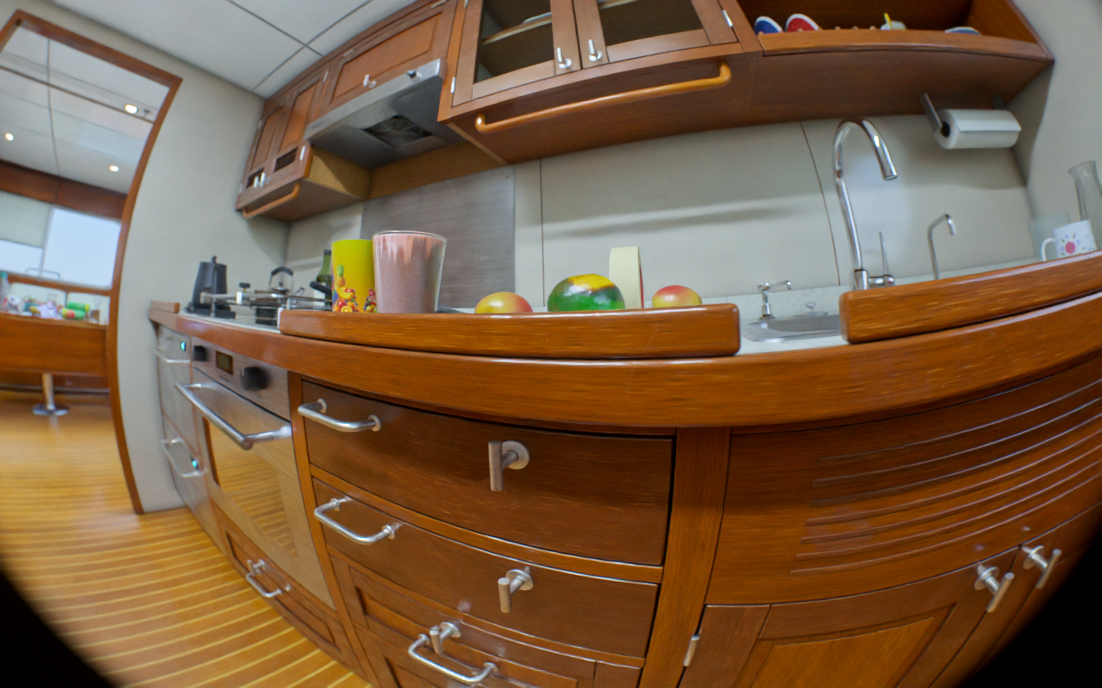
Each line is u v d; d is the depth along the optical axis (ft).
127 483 1.806
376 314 0.910
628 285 1.411
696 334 0.583
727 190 2.466
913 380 0.386
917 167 1.796
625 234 2.739
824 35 1.423
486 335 0.752
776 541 0.501
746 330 1.080
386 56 3.062
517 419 0.825
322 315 1.011
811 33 1.460
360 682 0.862
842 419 0.525
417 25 2.999
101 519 1.241
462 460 0.861
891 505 0.404
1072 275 0.209
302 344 1.033
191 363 1.974
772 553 0.494
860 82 1.644
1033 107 0.912
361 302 1.238
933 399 0.358
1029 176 1.153
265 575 1.290
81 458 1.994
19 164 3.134
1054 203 0.909
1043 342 0.237
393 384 0.832
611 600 0.600
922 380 0.377
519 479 0.786
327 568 1.022
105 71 2.473
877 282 1.531
